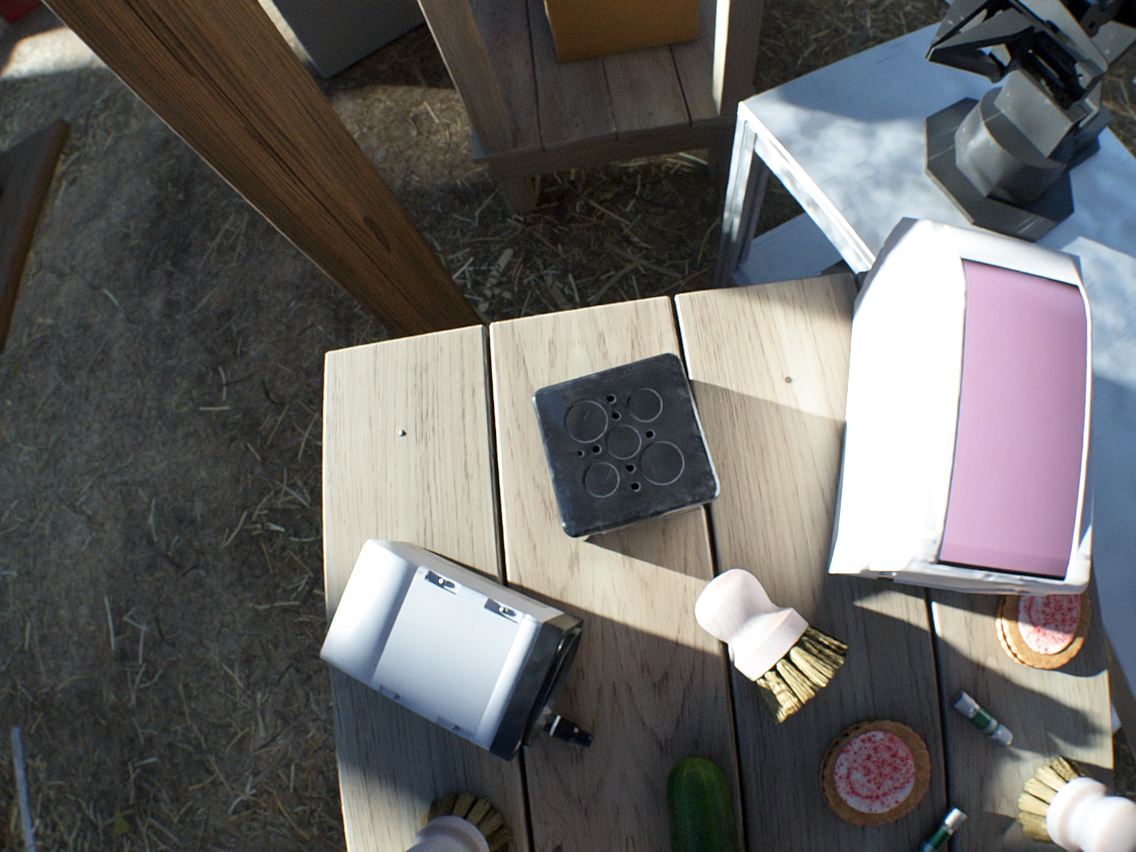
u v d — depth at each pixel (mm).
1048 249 259
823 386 404
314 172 538
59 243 1609
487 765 366
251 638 1128
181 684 1121
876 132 639
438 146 1408
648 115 1072
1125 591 452
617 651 376
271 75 452
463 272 1288
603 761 356
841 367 405
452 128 1418
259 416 1272
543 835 346
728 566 380
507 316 1240
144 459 1297
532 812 352
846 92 662
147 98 402
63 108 1883
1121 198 564
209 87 410
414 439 440
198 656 1134
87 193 1652
